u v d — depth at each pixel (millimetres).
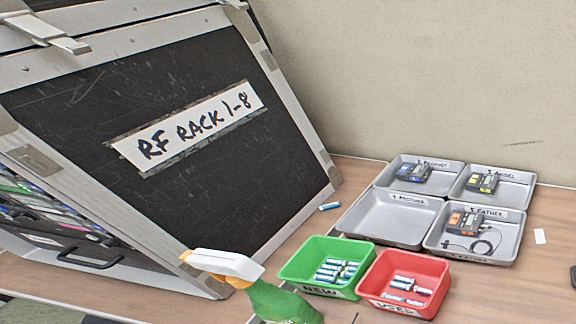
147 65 456
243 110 594
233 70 568
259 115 626
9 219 580
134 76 445
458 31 648
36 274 648
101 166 427
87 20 397
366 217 784
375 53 720
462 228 730
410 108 812
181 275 541
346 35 702
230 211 600
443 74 725
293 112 696
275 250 708
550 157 839
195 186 538
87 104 407
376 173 919
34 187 437
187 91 507
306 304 543
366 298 573
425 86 756
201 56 518
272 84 642
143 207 476
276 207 693
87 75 403
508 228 771
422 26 655
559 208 831
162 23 464
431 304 566
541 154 837
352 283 586
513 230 766
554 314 613
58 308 1360
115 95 430
